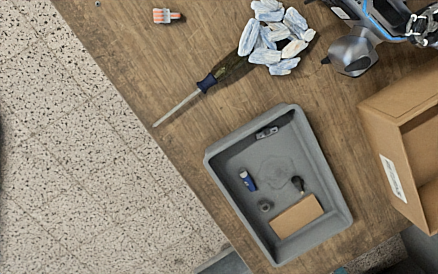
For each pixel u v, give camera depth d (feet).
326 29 1.697
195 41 1.593
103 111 4.508
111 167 4.861
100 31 1.495
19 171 4.613
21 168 4.602
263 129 1.820
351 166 2.086
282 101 1.812
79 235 5.217
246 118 1.811
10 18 3.857
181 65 1.626
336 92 1.855
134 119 4.637
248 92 1.752
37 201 4.847
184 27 1.558
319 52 1.740
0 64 4.028
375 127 1.812
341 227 2.067
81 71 4.248
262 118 1.734
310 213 2.129
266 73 1.729
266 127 1.826
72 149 4.637
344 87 1.852
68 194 4.899
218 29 1.592
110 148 4.740
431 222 2.006
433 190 2.179
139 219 5.316
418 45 1.790
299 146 1.932
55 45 4.066
